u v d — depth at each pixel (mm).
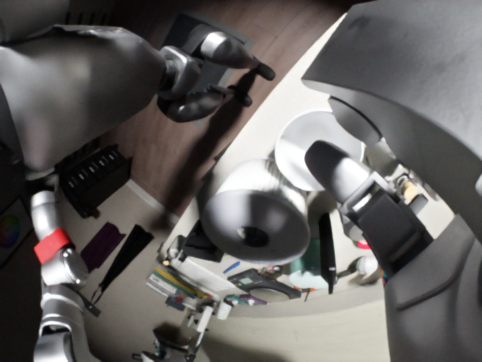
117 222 1510
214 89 659
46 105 72
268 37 725
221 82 967
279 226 181
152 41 842
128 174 1780
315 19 573
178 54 285
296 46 719
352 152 154
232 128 1152
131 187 1850
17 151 61
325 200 253
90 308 794
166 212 1977
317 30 617
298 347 384
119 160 1488
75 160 1380
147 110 1235
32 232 670
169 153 1453
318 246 287
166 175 1641
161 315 1221
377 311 283
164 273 799
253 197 167
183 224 416
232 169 261
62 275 103
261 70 828
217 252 295
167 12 674
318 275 253
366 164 198
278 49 758
